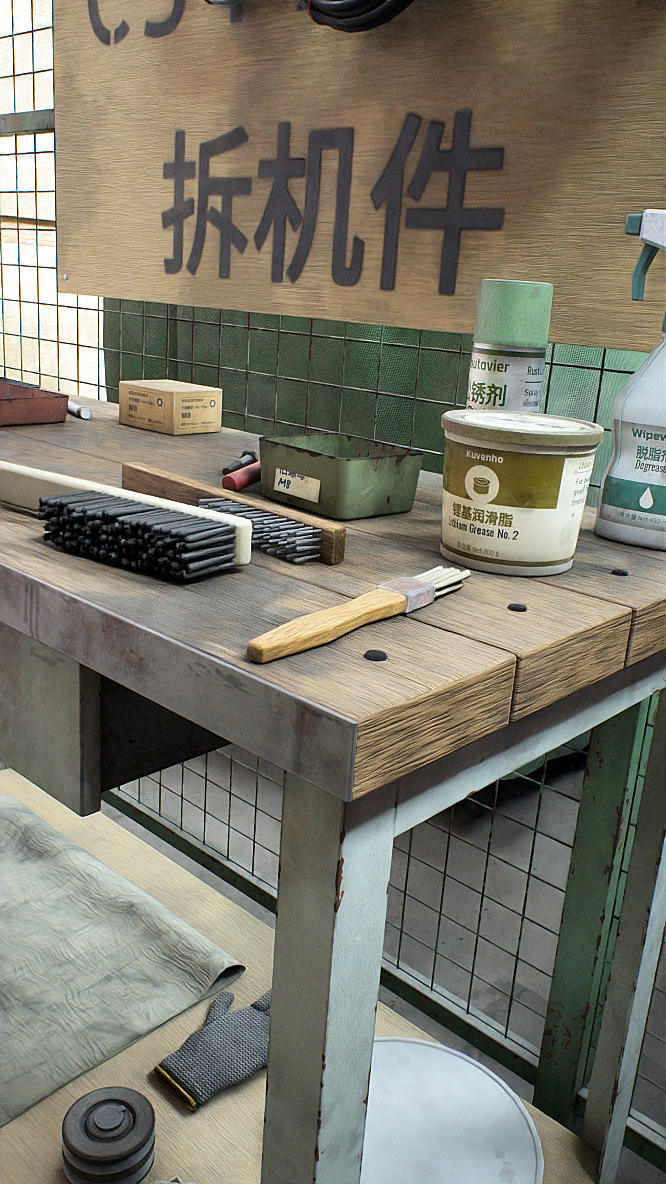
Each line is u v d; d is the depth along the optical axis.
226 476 0.902
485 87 0.991
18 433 1.152
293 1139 0.592
